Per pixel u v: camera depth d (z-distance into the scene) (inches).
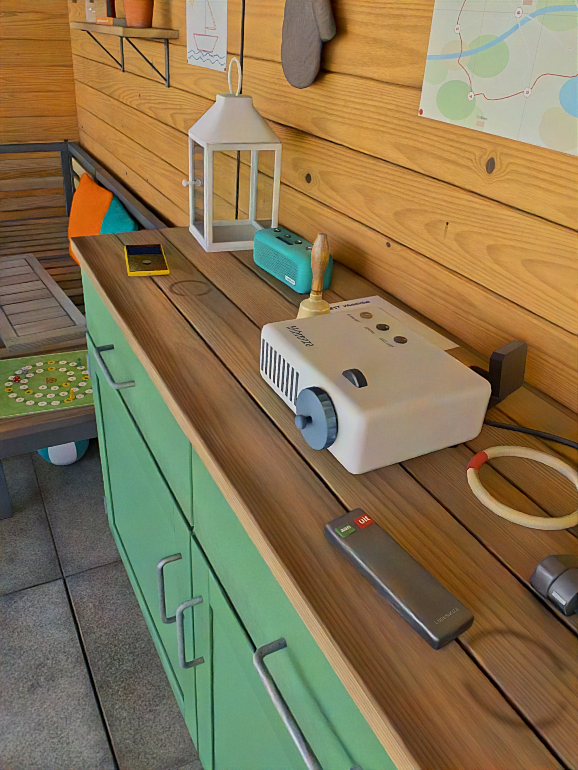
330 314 31.17
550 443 28.77
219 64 61.66
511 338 34.45
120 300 39.60
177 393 30.45
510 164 32.13
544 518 23.63
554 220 30.42
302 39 43.58
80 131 130.35
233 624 29.52
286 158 53.28
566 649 18.99
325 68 45.48
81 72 119.32
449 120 35.31
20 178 128.01
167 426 34.24
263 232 44.49
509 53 30.66
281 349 28.31
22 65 121.64
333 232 48.86
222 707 36.13
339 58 43.64
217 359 33.69
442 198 37.19
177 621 34.02
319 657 21.21
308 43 43.11
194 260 46.79
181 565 37.24
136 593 56.95
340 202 47.15
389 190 41.58
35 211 135.72
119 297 40.00
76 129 131.64
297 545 22.19
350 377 25.41
